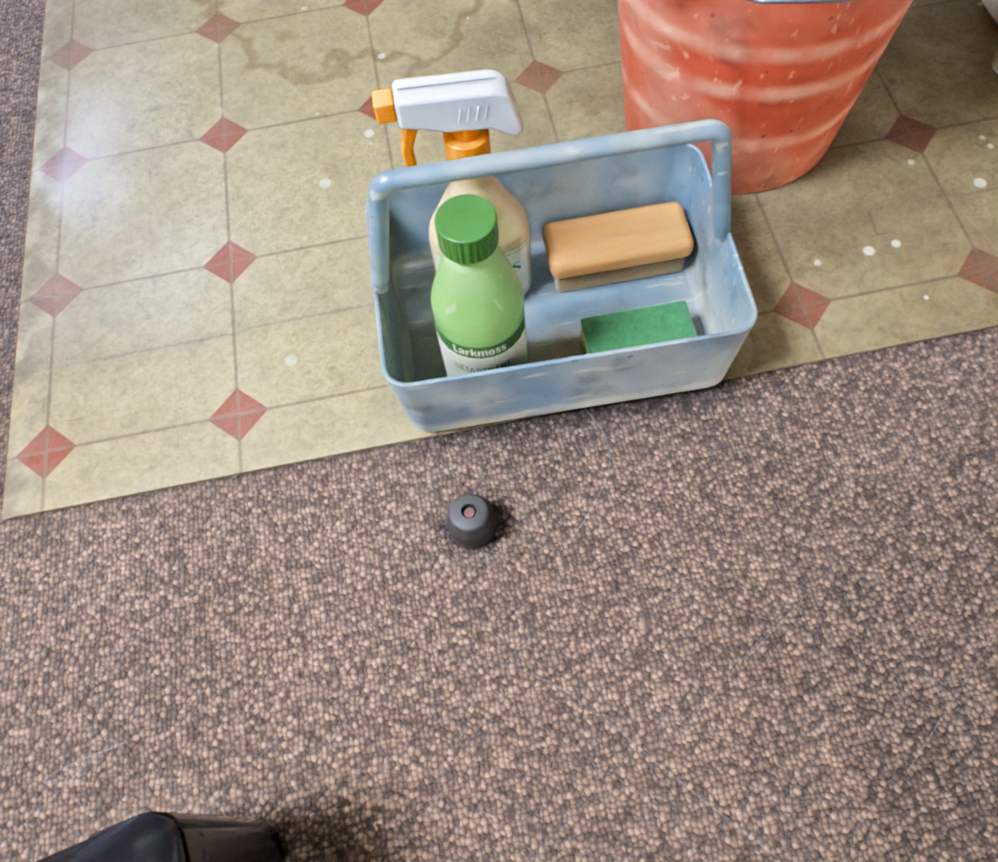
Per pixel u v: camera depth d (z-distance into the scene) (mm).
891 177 774
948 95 813
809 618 608
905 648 595
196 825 446
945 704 577
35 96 897
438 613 626
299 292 759
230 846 476
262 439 696
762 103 662
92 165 844
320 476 682
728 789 562
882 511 639
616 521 649
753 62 624
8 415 725
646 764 572
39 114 883
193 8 939
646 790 565
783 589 618
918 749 566
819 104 674
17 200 834
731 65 632
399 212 704
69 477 692
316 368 723
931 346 698
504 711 593
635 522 648
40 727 608
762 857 544
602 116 830
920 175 773
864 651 595
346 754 587
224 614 636
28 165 854
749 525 641
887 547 627
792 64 623
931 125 798
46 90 896
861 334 704
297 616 632
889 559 623
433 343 723
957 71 826
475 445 685
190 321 753
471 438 688
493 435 688
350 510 667
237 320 750
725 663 598
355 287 758
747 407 685
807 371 695
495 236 520
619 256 699
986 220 747
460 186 614
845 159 787
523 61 870
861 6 581
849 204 764
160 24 931
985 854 536
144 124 864
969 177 769
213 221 802
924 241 741
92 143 857
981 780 555
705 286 708
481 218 514
